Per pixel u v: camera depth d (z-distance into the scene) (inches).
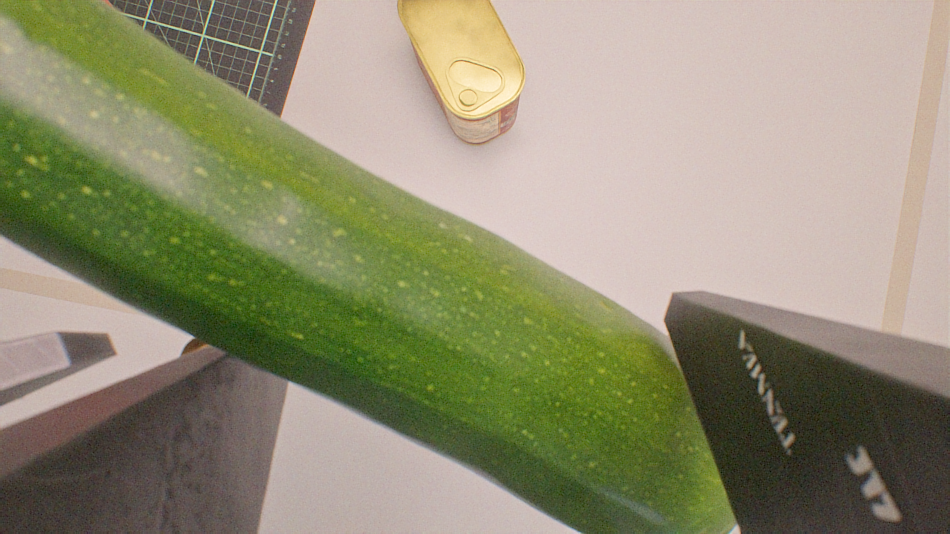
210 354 3.52
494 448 3.70
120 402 2.58
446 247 3.42
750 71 16.29
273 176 2.85
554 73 16.42
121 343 16.64
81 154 2.40
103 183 2.47
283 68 16.48
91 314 16.67
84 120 2.39
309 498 16.44
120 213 2.53
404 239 3.24
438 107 16.49
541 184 16.39
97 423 2.29
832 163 16.20
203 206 2.66
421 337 3.23
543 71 16.43
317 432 16.46
